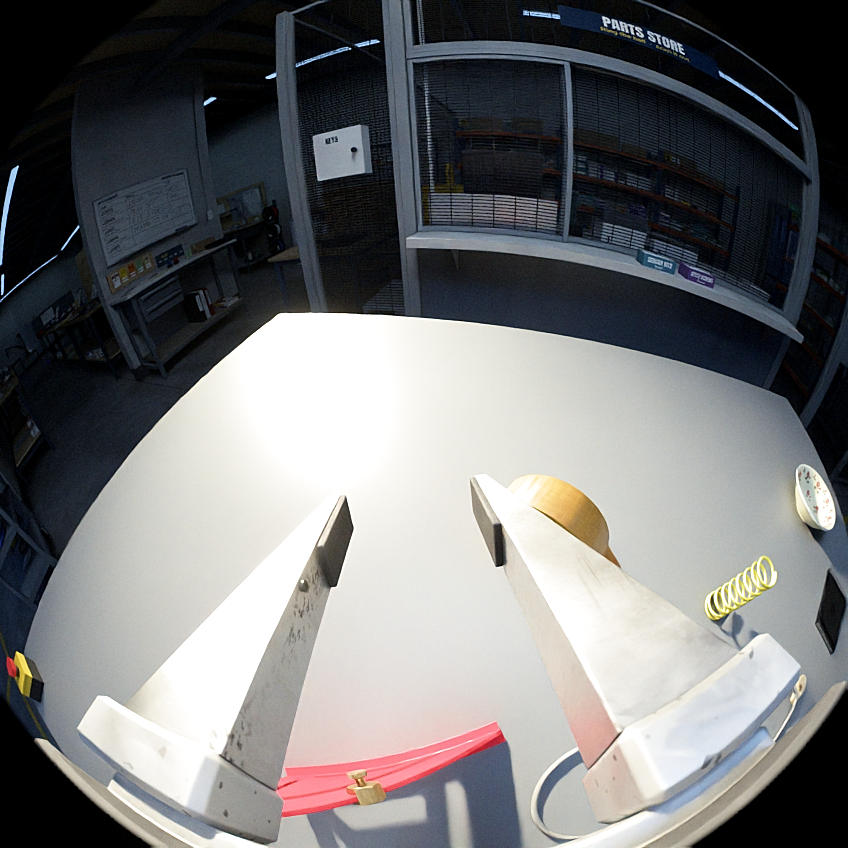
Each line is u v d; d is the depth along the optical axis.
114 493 0.426
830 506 0.220
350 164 0.881
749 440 0.436
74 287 6.155
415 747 0.198
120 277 1.800
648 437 0.472
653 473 0.417
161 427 0.562
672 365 0.636
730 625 0.216
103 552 0.330
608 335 1.115
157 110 1.164
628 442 0.468
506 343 0.707
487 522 0.079
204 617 0.290
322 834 0.100
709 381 0.587
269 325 0.877
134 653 0.225
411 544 0.374
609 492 0.403
